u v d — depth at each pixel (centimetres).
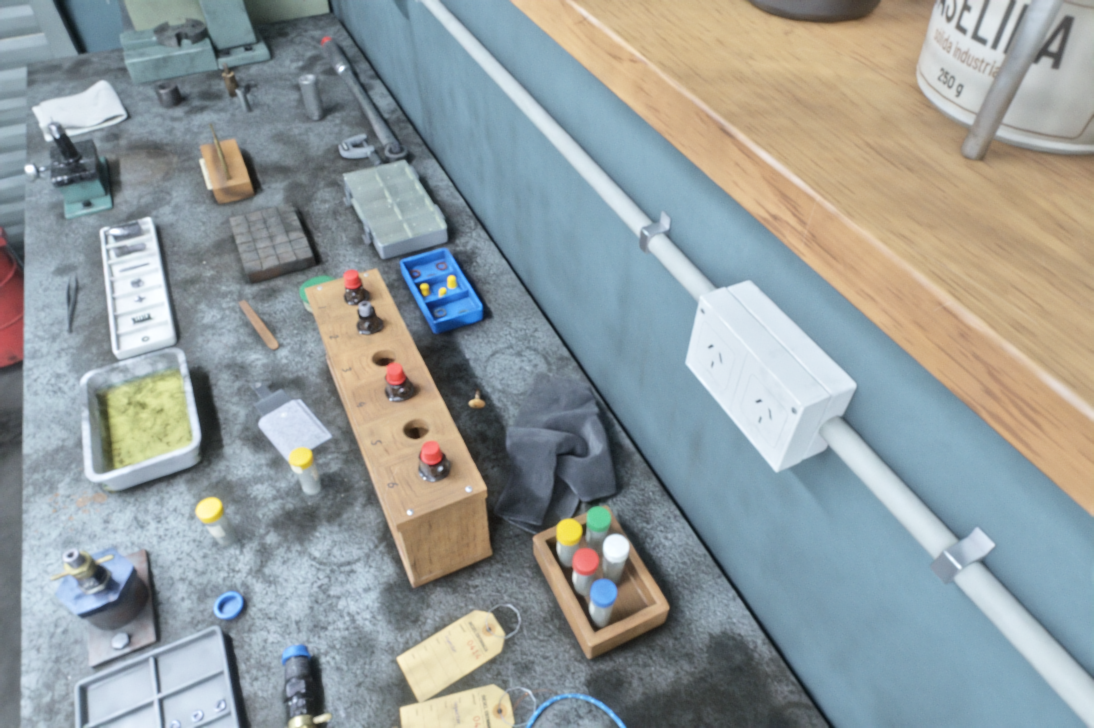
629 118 66.9
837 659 64.0
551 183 88.8
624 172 71.1
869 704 61.6
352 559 77.6
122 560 70.5
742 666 70.3
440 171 128.8
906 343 18.7
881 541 53.3
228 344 99.2
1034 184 20.5
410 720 66.6
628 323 81.4
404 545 68.9
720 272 61.3
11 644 160.5
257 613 73.4
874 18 28.2
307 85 135.2
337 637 71.8
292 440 87.4
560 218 89.7
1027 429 16.3
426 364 97.0
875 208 19.6
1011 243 18.6
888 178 20.6
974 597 43.7
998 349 16.3
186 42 152.1
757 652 71.3
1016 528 41.9
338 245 114.2
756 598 74.3
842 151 21.5
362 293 85.1
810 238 20.7
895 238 18.7
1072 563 39.3
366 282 88.5
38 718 66.4
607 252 80.4
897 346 45.8
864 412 50.6
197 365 96.5
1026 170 20.9
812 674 68.9
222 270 109.8
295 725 64.0
